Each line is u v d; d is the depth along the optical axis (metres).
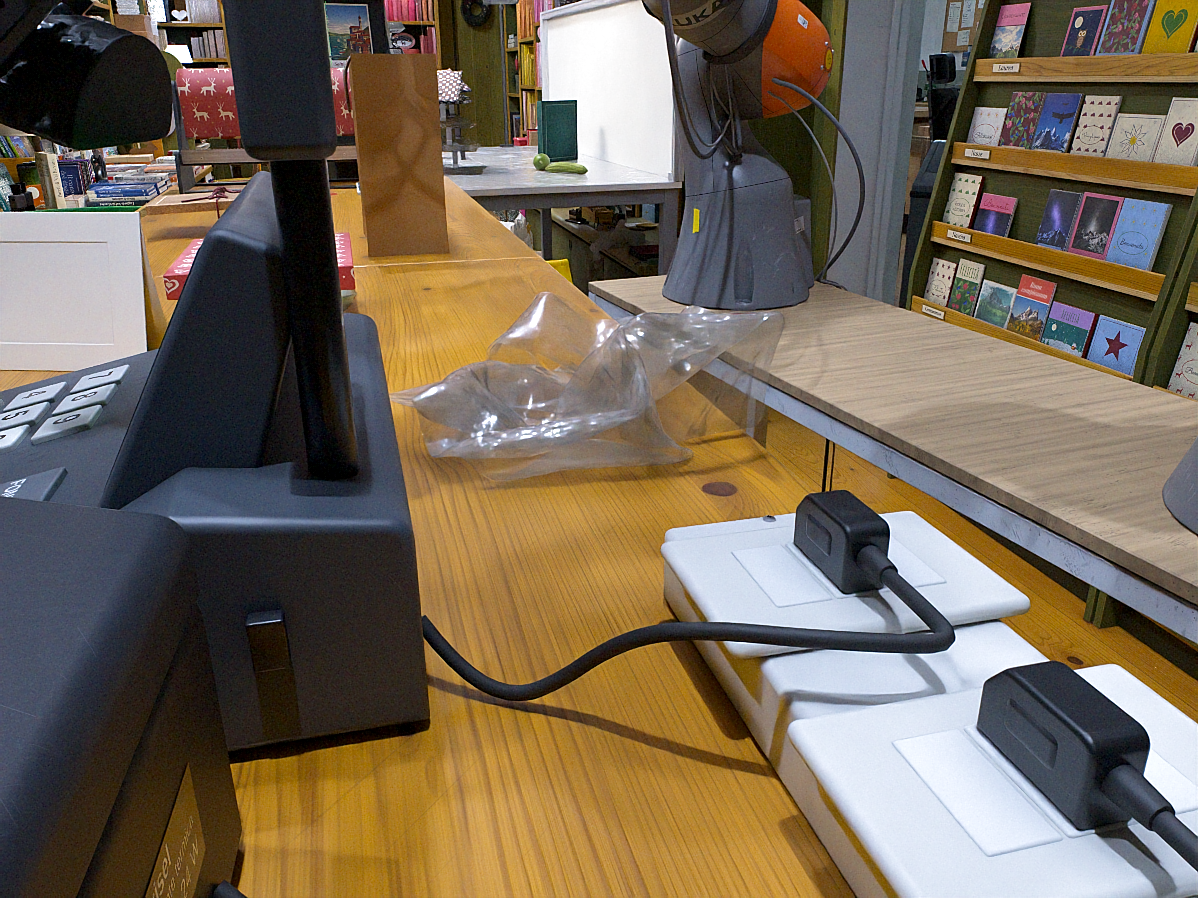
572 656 0.390
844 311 1.463
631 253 3.982
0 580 0.208
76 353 0.775
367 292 1.057
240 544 0.302
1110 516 0.780
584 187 3.048
